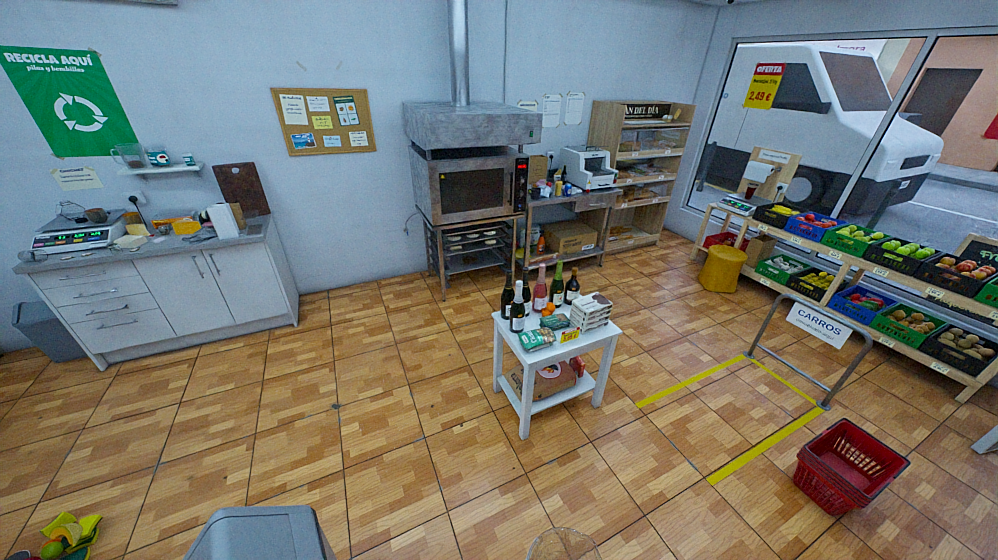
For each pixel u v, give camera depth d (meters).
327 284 3.360
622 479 1.928
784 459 2.068
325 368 2.530
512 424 2.196
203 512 1.708
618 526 1.729
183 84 2.287
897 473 1.711
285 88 2.515
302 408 2.234
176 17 2.137
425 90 2.936
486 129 2.459
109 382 2.347
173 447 1.981
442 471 1.926
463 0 2.482
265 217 2.708
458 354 2.706
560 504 1.805
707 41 3.979
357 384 2.417
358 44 2.592
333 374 2.485
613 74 3.648
